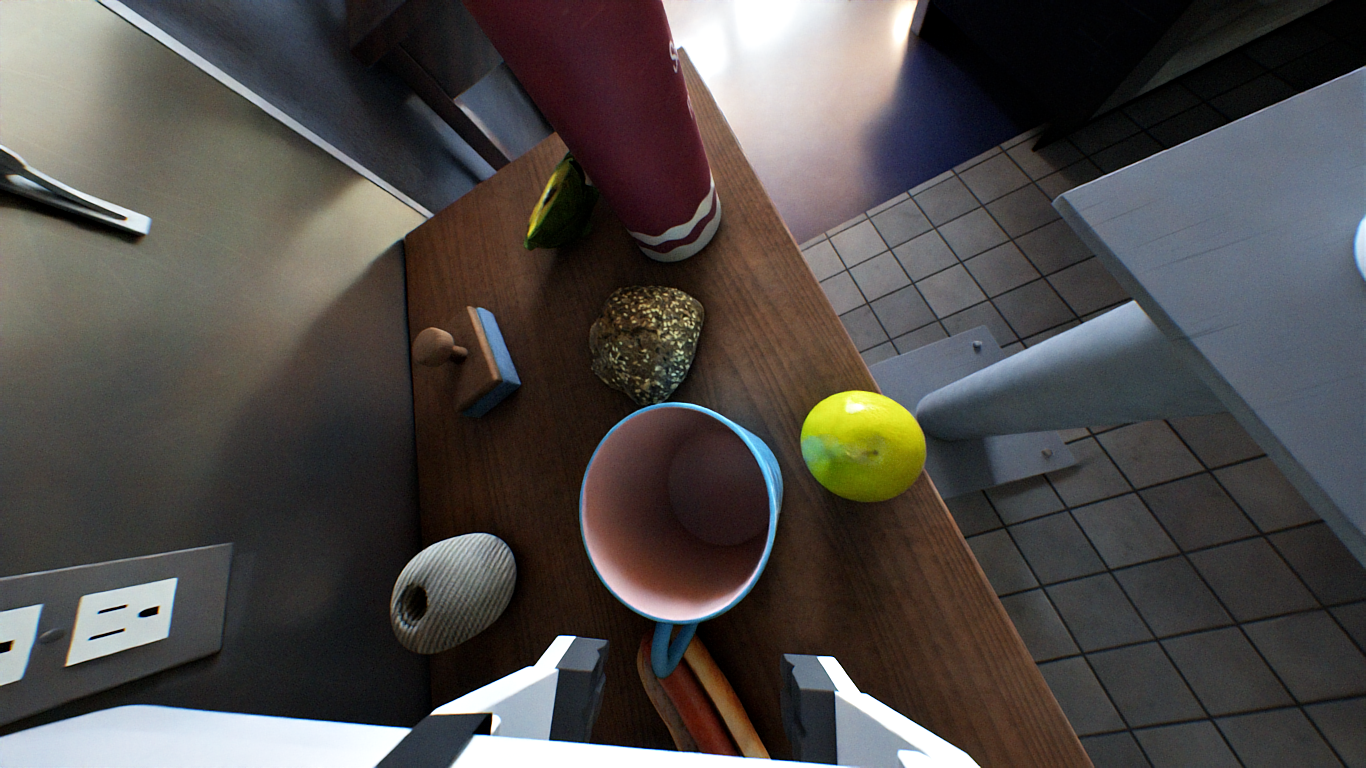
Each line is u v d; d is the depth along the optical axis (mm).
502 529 308
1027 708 178
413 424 379
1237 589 730
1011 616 834
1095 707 757
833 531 224
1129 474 824
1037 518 859
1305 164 241
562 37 146
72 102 245
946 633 195
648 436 195
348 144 454
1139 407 391
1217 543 754
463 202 443
